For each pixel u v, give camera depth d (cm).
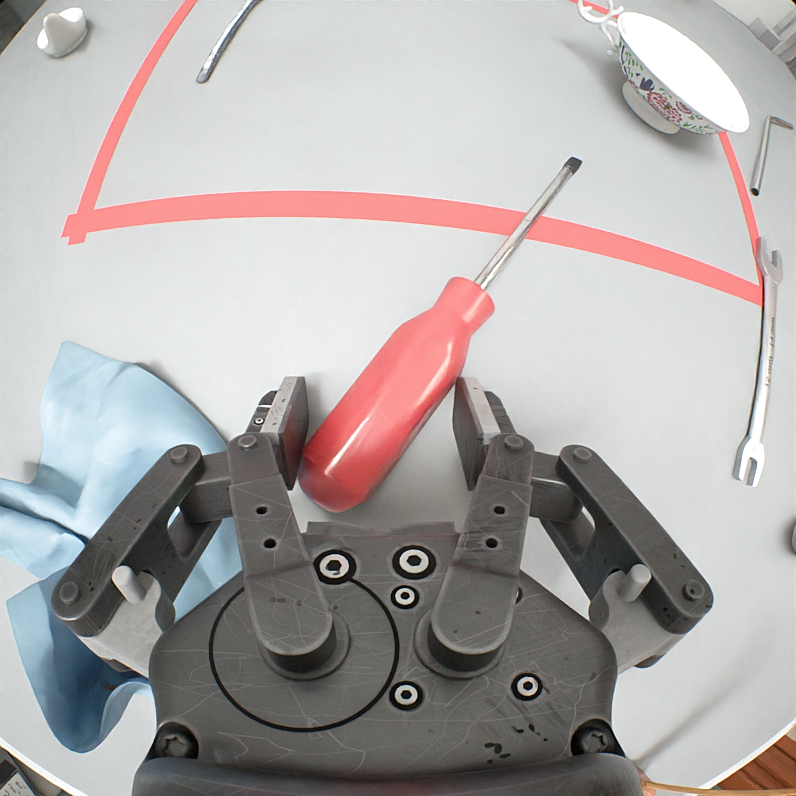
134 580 6.2
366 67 16.3
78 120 15.3
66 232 15.1
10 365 14.6
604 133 17.0
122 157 15.4
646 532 7.4
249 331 15.6
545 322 16.3
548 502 10.1
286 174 15.9
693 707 16.2
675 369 16.6
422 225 16.1
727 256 17.2
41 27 15.0
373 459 12.7
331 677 5.1
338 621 5.9
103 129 15.4
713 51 18.9
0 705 12.9
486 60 16.8
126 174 15.4
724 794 7.7
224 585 6.5
